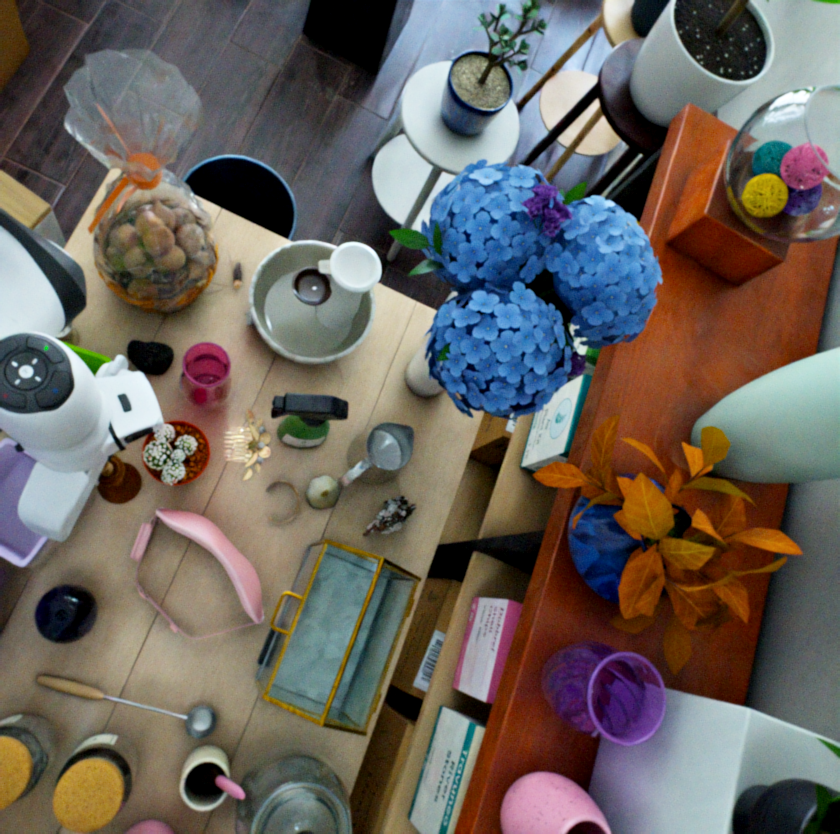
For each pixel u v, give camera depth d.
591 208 0.778
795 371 0.734
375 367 1.203
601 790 0.753
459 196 0.777
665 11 1.215
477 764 0.784
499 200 0.755
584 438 0.878
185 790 0.936
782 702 0.818
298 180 2.055
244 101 2.062
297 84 2.120
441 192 0.822
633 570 0.689
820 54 1.355
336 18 2.062
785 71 1.462
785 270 1.007
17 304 0.661
